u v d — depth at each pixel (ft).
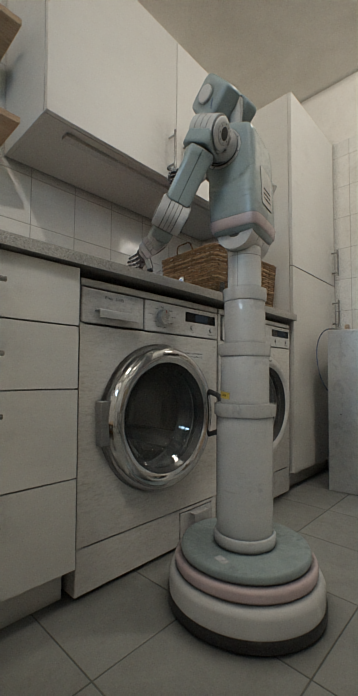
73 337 2.912
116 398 3.132
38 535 2.652
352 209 7.139
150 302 3.617
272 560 2.724
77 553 2.963
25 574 2.574
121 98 4.385
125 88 4.437
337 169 7.375
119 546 3.279
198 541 3.031
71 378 2.889
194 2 5.879
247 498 2.842
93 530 3.075
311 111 7.816
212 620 2.489
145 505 3.515
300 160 6.266
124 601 2.981
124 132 4.407
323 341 6.796
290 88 7.592
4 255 2.524
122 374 3.226
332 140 7.470
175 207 2.808
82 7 4.011
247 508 2.838
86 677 2.241
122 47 4.419
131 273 3.292
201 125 2.736
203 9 5.987
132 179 4.985
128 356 3.442
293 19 6.150
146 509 3.523
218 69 7.132
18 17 3.890
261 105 8.072
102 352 3.194
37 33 3.861
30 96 3.941
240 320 2.981
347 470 5.802
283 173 6.092
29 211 4.670
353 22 6.209
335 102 7.458
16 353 2.570
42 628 2.662
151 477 3.377
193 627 2.573
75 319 2.929
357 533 4.303
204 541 3.031
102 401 3.079
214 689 2.163
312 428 6.320
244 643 2.395
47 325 2.750
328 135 7.533
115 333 3.304
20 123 4.114
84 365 3.055
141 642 2.529
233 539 2.862
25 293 2.629
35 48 3.887
